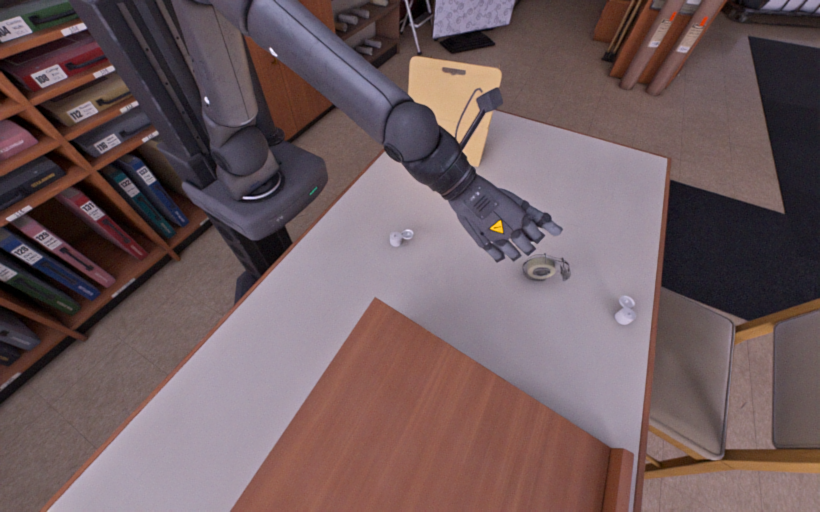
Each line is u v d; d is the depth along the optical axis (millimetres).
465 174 419
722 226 1810
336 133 2331
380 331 530
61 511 480
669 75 2521
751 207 1898
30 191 1097
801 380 715
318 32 382
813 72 2893
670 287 1576
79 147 1245
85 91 1163
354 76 383
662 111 2517
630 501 490
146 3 548
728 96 2654
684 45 2355
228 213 741
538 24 3543
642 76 2732
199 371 601
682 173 2085
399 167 948
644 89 2717
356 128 2369
